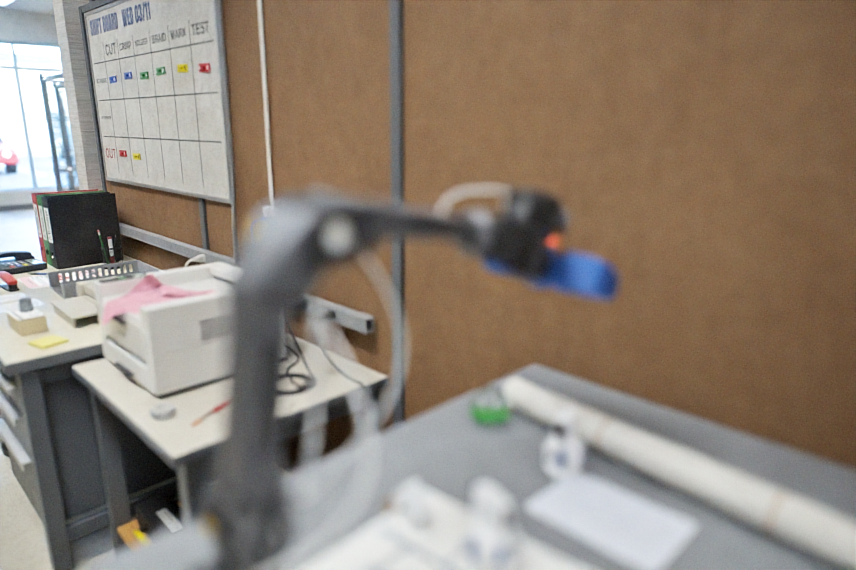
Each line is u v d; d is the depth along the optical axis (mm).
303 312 1936
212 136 2126
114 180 2893
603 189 1118
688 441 972
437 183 1414
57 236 2646
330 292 1807
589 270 819
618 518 778
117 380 1621
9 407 1810
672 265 1052
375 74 1496
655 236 1064
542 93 1172
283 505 540
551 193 1199
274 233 525
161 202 2583
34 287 2377
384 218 592
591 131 1114
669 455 839
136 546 720
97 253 2786
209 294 1570
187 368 1538
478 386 1440
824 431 930
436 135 1389
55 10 2896
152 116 2456
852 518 783
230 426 541
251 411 524
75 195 2736
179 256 2552
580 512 790
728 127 948
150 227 2723
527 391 1036
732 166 954
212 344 1574
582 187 1148
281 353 532
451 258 1426
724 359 1018
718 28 932
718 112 954
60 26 2887
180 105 2259
